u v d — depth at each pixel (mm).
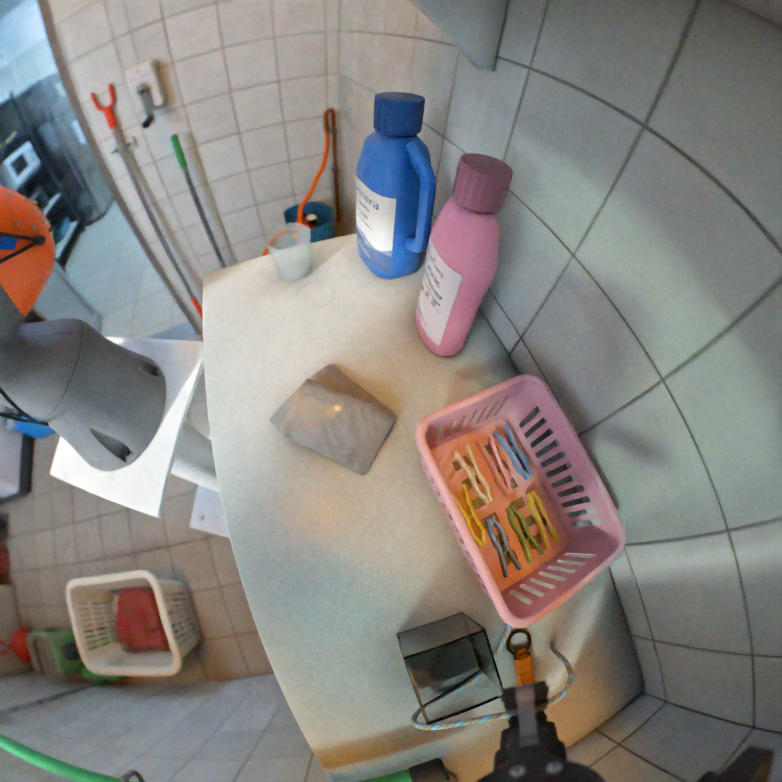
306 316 447
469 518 328
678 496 209
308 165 932
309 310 452
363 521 333
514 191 308
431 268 337
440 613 292
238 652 859
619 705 222
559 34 138
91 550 925
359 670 259
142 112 481
